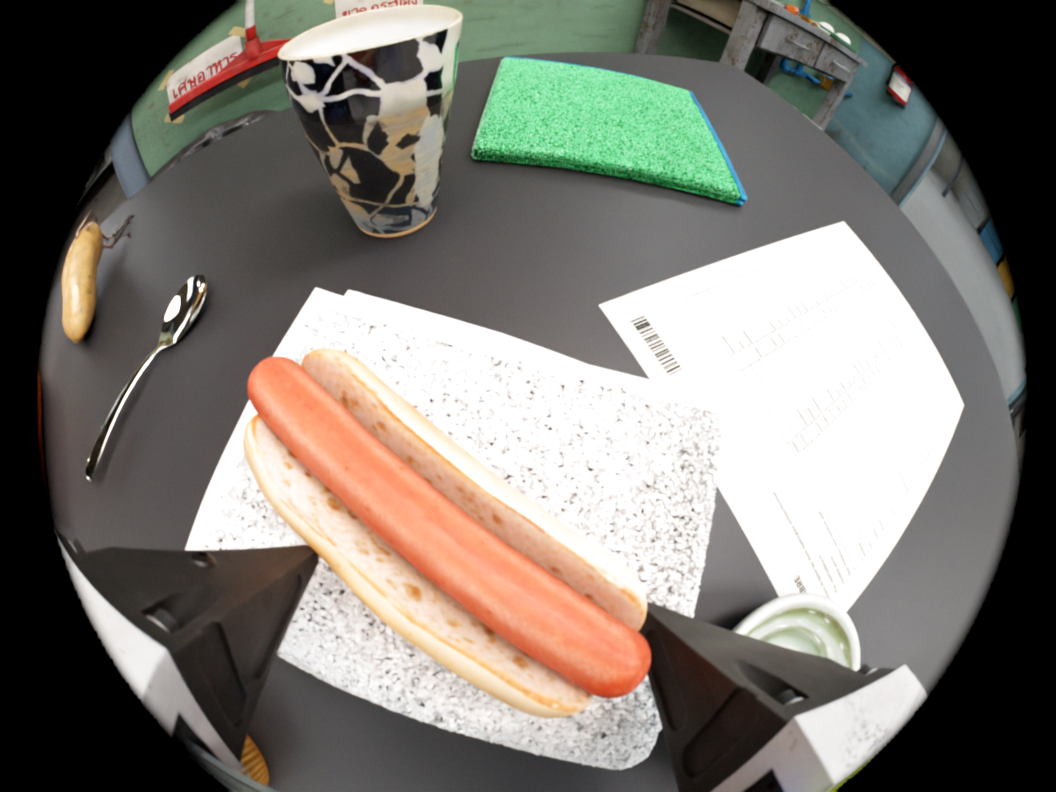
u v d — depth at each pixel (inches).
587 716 4.03
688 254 9.10
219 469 4.77
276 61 20.60
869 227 11.67
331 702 4.70
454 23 4.51
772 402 7.66
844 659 4.92
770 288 9.03
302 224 8.38
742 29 24.48
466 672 3.07
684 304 8.40
